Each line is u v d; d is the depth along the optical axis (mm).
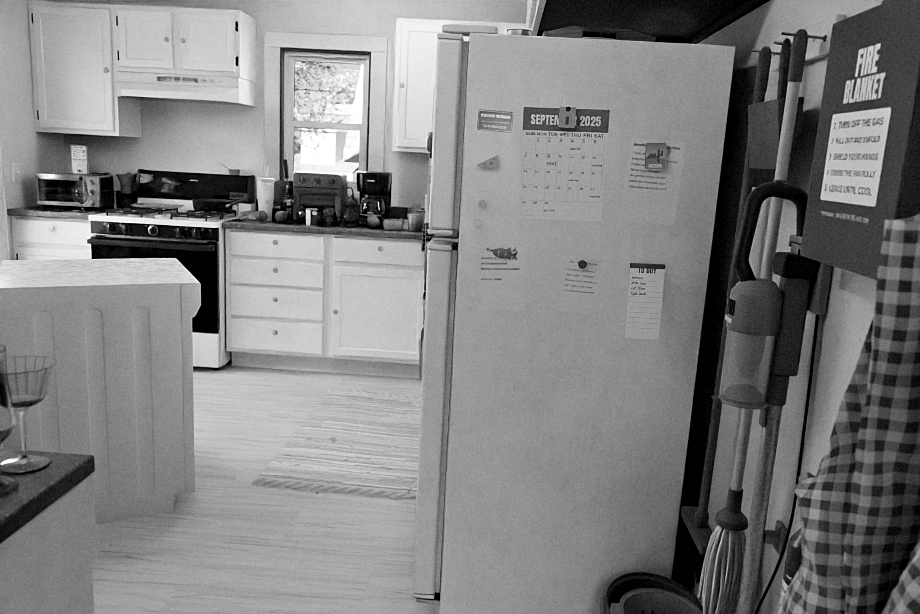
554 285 1969
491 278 1972
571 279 1964
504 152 1907
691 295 1960
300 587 2372
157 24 4499
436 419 2056
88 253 4497
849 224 1170
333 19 4739
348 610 2267
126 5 4501
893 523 989
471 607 2165
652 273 1944
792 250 1438
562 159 1904
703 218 1920
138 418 2687
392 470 3259
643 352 1995
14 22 4421
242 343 4555
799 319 1437
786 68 1560
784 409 1582
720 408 1831
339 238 4398
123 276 2713
